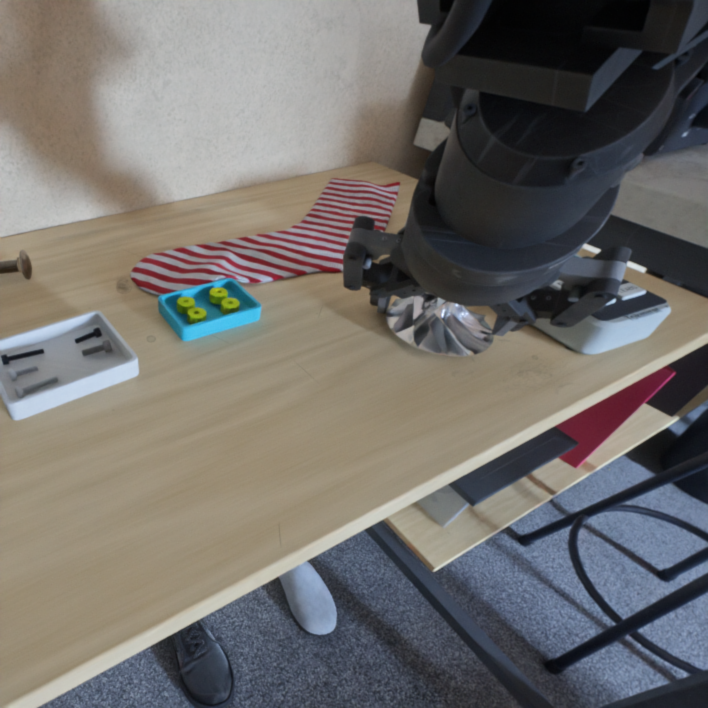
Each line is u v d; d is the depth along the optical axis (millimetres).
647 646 807
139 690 927
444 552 934
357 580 1086
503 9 131
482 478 886
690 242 420
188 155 498
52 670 186
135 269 408
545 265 187
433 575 1095
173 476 254
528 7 134
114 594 208
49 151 433
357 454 264
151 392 301
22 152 423
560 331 332
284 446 269
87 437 274
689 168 453
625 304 321
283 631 1006
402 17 510
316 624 973
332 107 542
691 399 1151
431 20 141
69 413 288
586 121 138
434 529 970
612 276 227
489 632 1004
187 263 413
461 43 114
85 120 430
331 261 417
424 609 1039
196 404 293
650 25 103
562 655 926
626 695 920
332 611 993
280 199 527
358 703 911
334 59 505
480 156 153
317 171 591
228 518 235
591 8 124
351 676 944
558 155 140
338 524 233
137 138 462
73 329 342
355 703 911
